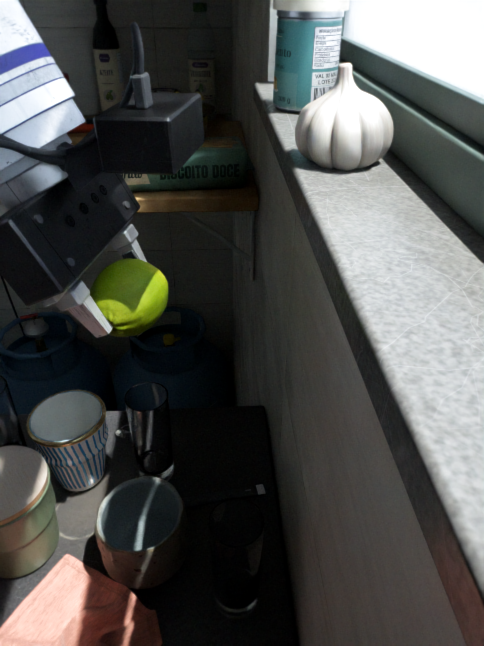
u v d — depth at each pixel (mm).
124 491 457
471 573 95
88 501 522
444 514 105
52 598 438
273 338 538
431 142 255
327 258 206
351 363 230
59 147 320
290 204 395
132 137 285
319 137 271
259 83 508
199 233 1550
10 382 1413
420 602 158
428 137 258
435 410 127
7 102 288
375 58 360
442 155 243
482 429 122
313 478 332
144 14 1219
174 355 1398
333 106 270
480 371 140
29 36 300
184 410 631
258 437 595
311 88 383
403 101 302
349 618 248
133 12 1215
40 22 1215
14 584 450
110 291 361
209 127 916
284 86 389
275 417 542
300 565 398
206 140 659
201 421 616
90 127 1174
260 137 613
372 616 209
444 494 107
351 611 244
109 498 443
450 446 117
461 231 216
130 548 463
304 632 388
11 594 443
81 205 353
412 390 133
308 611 367
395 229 217
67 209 339
